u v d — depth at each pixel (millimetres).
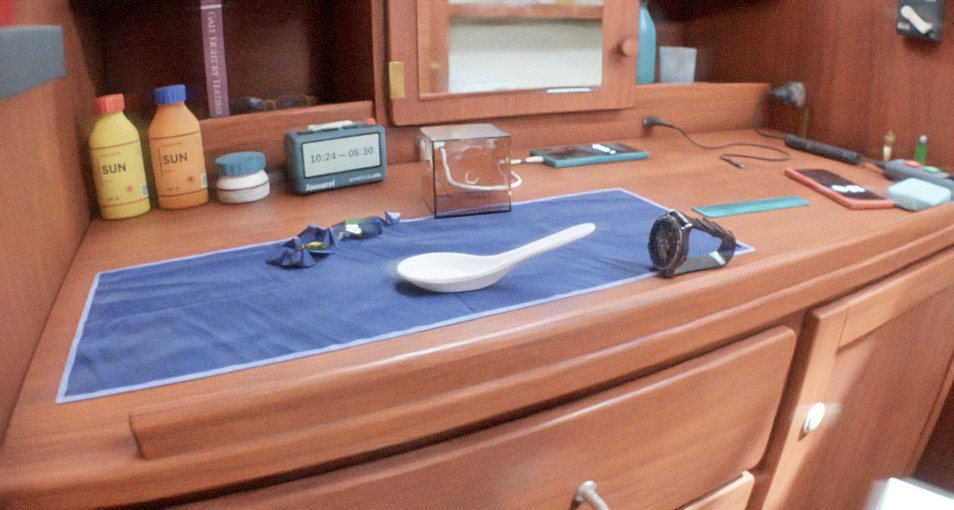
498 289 438
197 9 834
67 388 309
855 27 853
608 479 401
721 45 1146
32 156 408
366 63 758
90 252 513
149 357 347
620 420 382
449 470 332
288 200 649
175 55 844
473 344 322
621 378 397
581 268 472
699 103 983
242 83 906
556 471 373
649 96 932
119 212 597
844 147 929
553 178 717
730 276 398
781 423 516
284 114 708
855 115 895
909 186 636
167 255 505
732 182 708
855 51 865
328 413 295
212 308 410
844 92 905
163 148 599
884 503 285
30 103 409
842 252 457
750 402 451
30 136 405
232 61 887
